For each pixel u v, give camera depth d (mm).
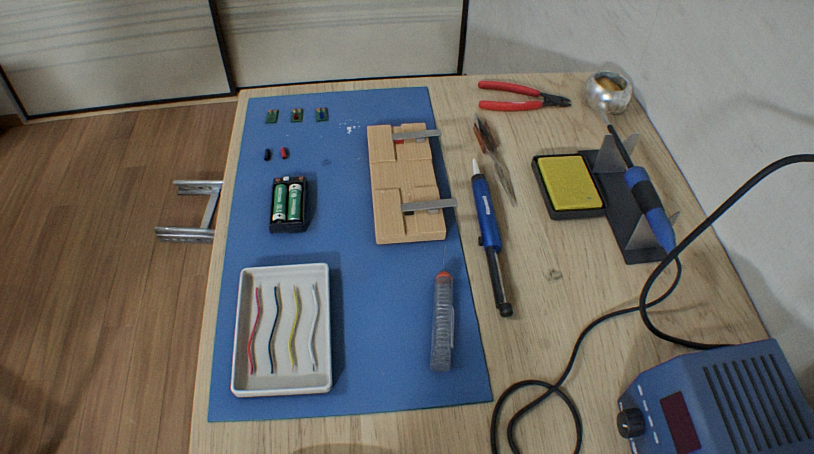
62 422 1114
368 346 474
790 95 434
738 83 506
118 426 1119
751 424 338
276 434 421
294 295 501
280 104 699
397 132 645
